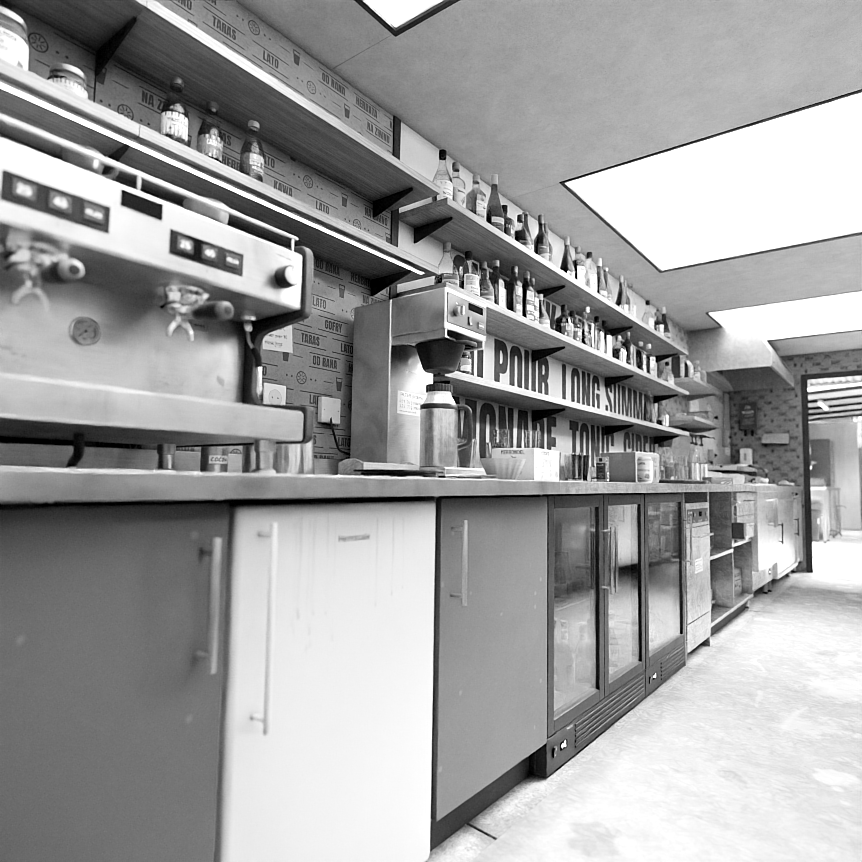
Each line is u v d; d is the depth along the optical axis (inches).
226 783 38.55
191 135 66.84
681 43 77.72
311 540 44.51
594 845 59.23
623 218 130.11
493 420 114.63
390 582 51.18
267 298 47.72
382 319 79.12
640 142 100.46
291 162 77.92
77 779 31.51
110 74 60.05
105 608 32.91
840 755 80.05
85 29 56.12
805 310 195.36
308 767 43.59
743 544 175.14
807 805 67.32
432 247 101.23
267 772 40.81
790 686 107.45
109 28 55.94
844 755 80.07
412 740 52.75
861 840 60.78
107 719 32.79
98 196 37.75
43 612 30.53
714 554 141.24
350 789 46.76
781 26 74.50
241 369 54.49
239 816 39.00
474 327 77.64
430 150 101.68
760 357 208.48
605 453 120.40
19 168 34.36
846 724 90.59
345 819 46.25
